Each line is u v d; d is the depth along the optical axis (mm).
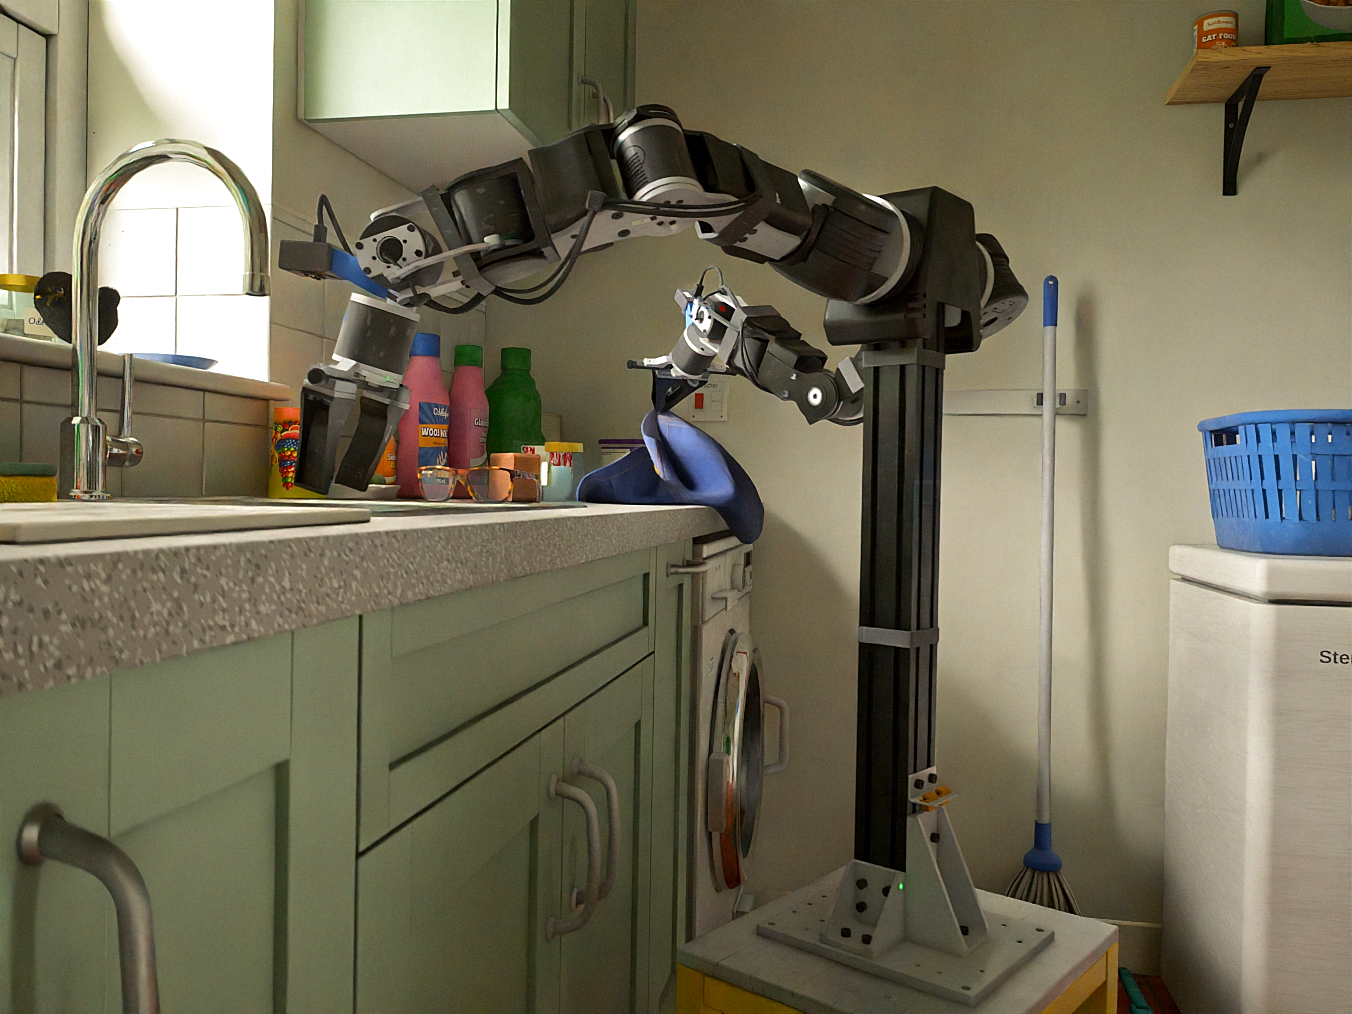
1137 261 2119
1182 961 1864
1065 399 2070
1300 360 2065
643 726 1334
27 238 1512
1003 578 2173
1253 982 1544
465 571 647
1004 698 2175
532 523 769
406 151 1742
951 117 2184
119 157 1070
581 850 1065
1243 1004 1559
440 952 743
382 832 634
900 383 1104
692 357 1512
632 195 833
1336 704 1514
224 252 1558
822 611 2243
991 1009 969
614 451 2099
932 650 1127
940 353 1121
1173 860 1933
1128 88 2120
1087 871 2147
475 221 838
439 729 734
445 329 2163
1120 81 2122
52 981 382
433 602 700
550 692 954
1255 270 2079
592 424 2334
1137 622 2125
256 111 1546
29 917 371
